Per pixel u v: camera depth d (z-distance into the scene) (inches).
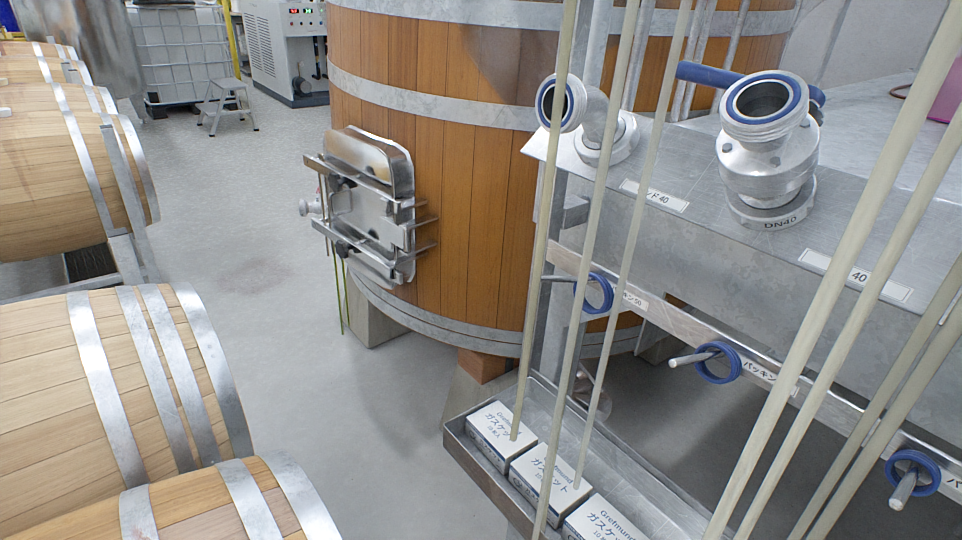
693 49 44.26
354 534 72.49
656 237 32.10
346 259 77.47
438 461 83.73
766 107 18.01
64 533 30.64
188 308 52.04
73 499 41.95
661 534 32.01
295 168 193.53
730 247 28.49
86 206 98.82
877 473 86.01
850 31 103.51
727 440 90.52
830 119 51.40
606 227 35.03
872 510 79.91
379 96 63.22
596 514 30.99
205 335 50.78
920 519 78.97
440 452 85.28
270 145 214.87
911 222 12.69
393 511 75.79
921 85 8.49
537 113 23.83
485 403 38.17
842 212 19.41
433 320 74.73
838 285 10.40
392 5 57.34
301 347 106.18
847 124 49.94
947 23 8.04
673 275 31.91
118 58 198.34
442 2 54.04
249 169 190.33
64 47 170.76
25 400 41.20
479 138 58.78
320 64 279.49
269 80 281.04
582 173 26.39
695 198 22.63
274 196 170.59
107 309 48.88
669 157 24.32
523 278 66.46
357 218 70.82
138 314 49.23
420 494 78.41
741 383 103.40
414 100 60.14
